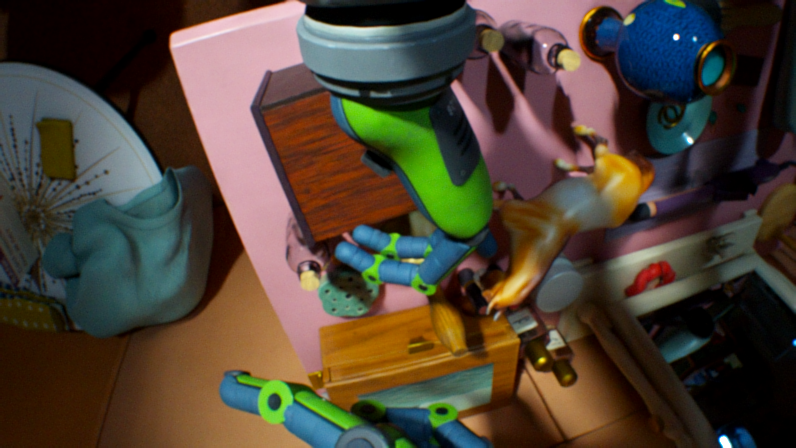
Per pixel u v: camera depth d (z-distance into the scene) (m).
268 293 0.446
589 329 0.590
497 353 0.450
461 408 0.498
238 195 0.375
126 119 0.564
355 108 0.145
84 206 0.600
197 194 0.750
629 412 0.525
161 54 0.909
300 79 0.271
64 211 0.604
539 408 0.556
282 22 0.304
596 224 0.341
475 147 0.188
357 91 0.136
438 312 0.352
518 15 0.347
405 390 0.447
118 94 0.925
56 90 0.500
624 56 0.291
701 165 0.504
